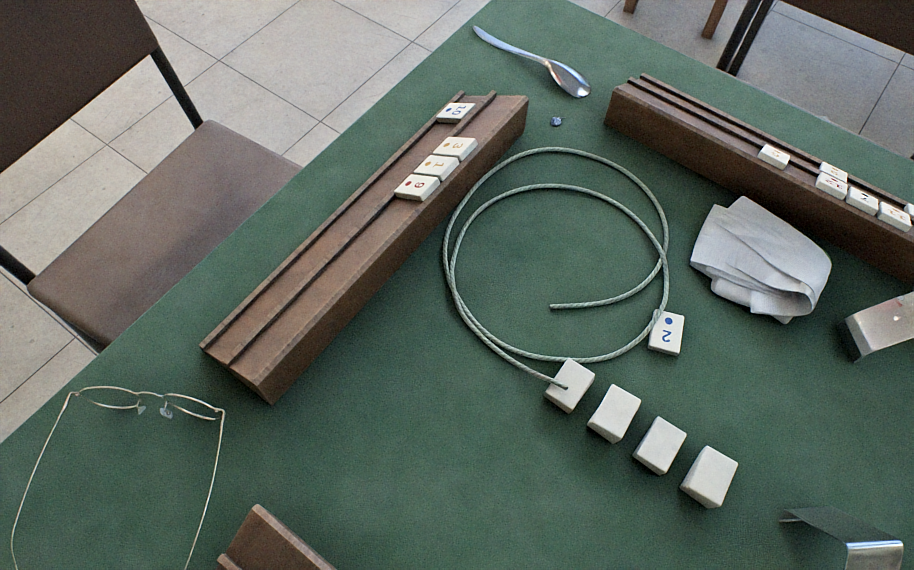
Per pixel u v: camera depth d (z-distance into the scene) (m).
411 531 0.502
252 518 0.458
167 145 1.653
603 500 0.515
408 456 0.531
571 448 0.536
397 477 0.522
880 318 0.557
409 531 0.502
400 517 0.507
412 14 1.917
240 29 1.875
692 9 1.948
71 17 0.846
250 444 0.534
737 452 0.536
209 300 0.599
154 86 1.757
